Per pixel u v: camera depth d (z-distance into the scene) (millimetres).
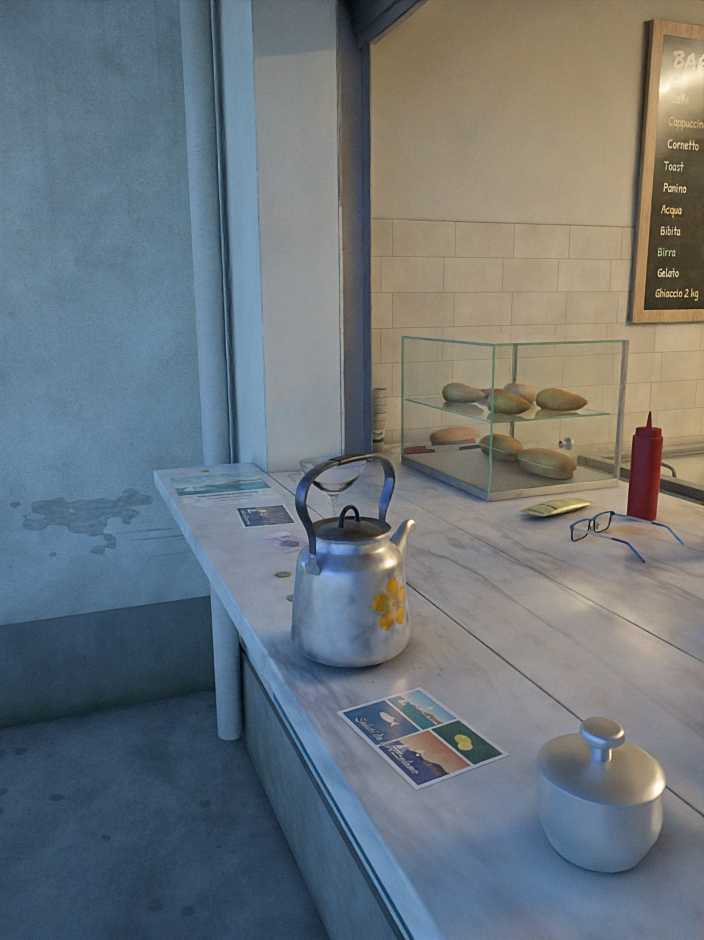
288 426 1895
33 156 2233
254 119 1724
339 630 852
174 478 1845
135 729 2516
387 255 2153
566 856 570
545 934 508
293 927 1712
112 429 2469
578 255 2378
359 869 1446
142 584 2607
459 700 807
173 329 2475
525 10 2160
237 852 1948
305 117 1759
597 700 805
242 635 1045
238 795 2173
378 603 856
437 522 1458
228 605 1124
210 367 2108
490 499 1605
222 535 1389
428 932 525
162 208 2389
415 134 2117
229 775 2266
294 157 1769
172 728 2519
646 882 553
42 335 2338
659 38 2306
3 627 2467
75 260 2329
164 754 2374
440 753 712
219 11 1945
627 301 2479
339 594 848
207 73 1955
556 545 1315
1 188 2220
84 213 2312
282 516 1507
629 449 2605
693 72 2373
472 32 2117
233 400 2193
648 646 929
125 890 1825
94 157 2291
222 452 2167
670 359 2591
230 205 2017
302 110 1754
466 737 738
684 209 2465
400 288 2187
